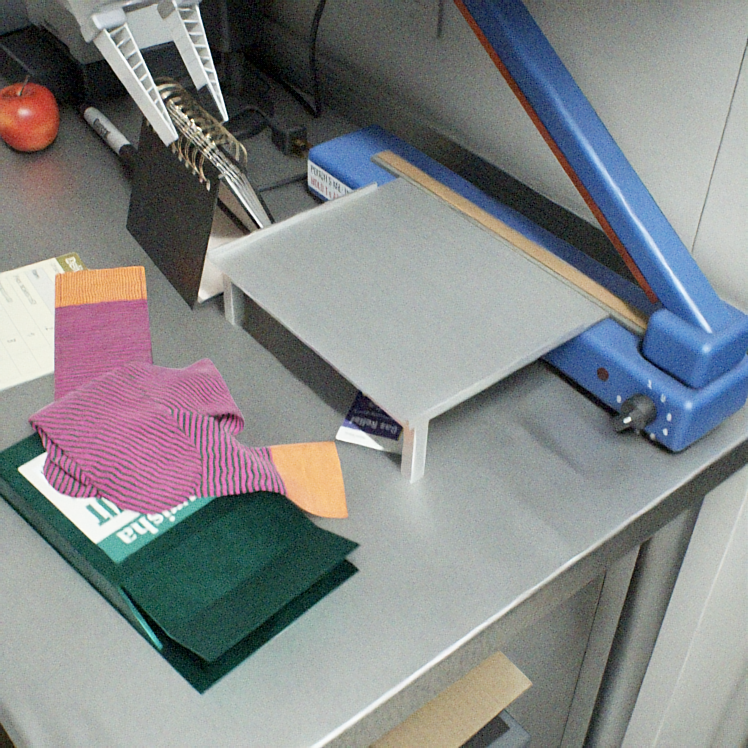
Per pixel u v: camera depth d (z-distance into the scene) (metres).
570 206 0.946
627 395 0.792
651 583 0.978
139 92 0.851
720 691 1.291
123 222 0.994
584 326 0.803
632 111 0.880
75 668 0.644
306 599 0.685
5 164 1.061
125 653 0.653
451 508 0.748
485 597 0.693
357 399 0.823
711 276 0.885
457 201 0.924
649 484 0.771
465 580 0.702
